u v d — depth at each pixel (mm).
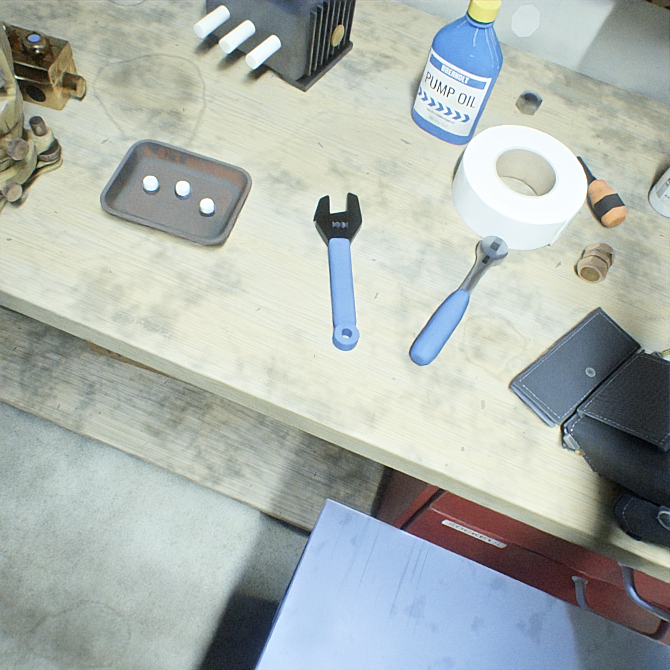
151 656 1325
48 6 881
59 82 774
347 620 550
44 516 1418
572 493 666
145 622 1352
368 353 706
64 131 785
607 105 961
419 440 668
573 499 663
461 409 691
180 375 693
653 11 885
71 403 1356
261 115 846
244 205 774
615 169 900
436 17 998
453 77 790
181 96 841
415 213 808
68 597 1352
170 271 716
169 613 1366
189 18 912
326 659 533
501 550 920
